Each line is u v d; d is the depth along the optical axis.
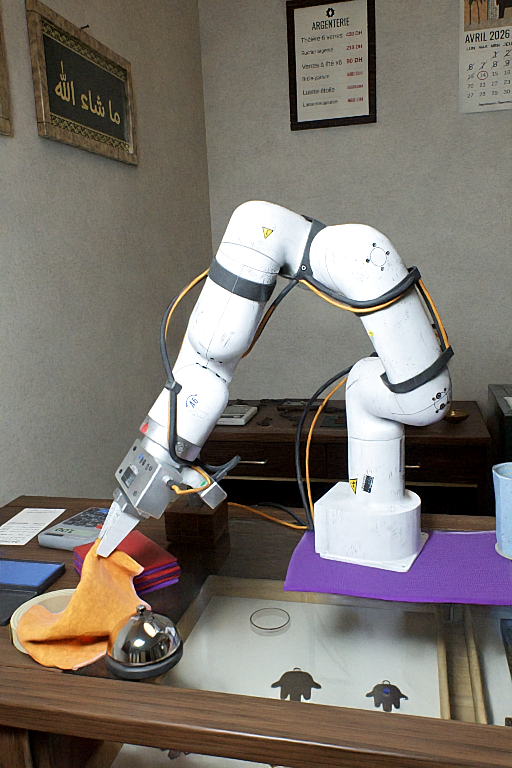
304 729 0.593
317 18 2.208
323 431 2.010
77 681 0.678
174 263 2.073
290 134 2.311
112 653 0.685
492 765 0.541
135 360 1.785
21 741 0.671
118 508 0.773
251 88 2.313
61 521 1.118
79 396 1.489
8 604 0.838
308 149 2.307
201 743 0.603
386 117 2.225
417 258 2.289
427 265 2.286
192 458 0.774
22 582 0.873
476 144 2.174
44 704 0.644
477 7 2.090
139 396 1.811
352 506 0.917
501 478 0.876
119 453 1.689
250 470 2.071
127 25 1.738
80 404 1.493
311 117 2.275
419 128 2.207
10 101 1.237
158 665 0.678
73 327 1.463
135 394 1.785
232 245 0.765
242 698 0.639
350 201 2.307
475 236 2.230
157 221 1.938
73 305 1.463
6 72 1.225
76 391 1.476
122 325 1.707
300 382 2.478
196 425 0.756
